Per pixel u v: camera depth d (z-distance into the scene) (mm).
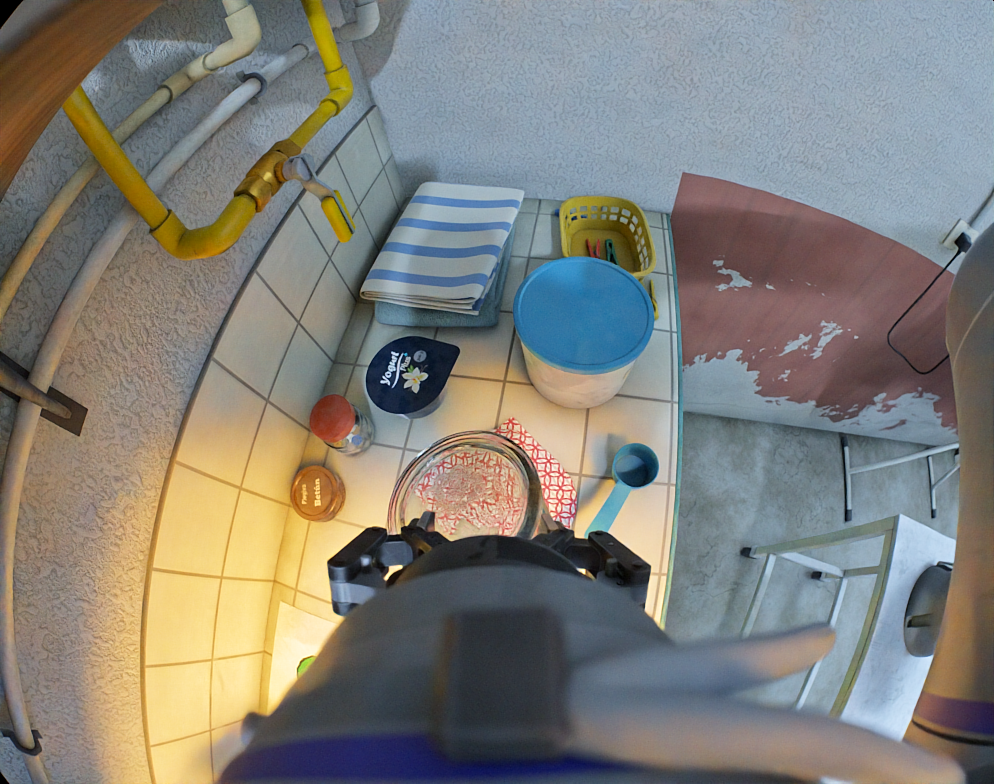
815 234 570
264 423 427
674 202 621
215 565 338
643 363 530
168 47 148
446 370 480
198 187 266
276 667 394
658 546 436
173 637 255
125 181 154
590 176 614
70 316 150
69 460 172
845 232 532
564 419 508
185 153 215
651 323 411
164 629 246
